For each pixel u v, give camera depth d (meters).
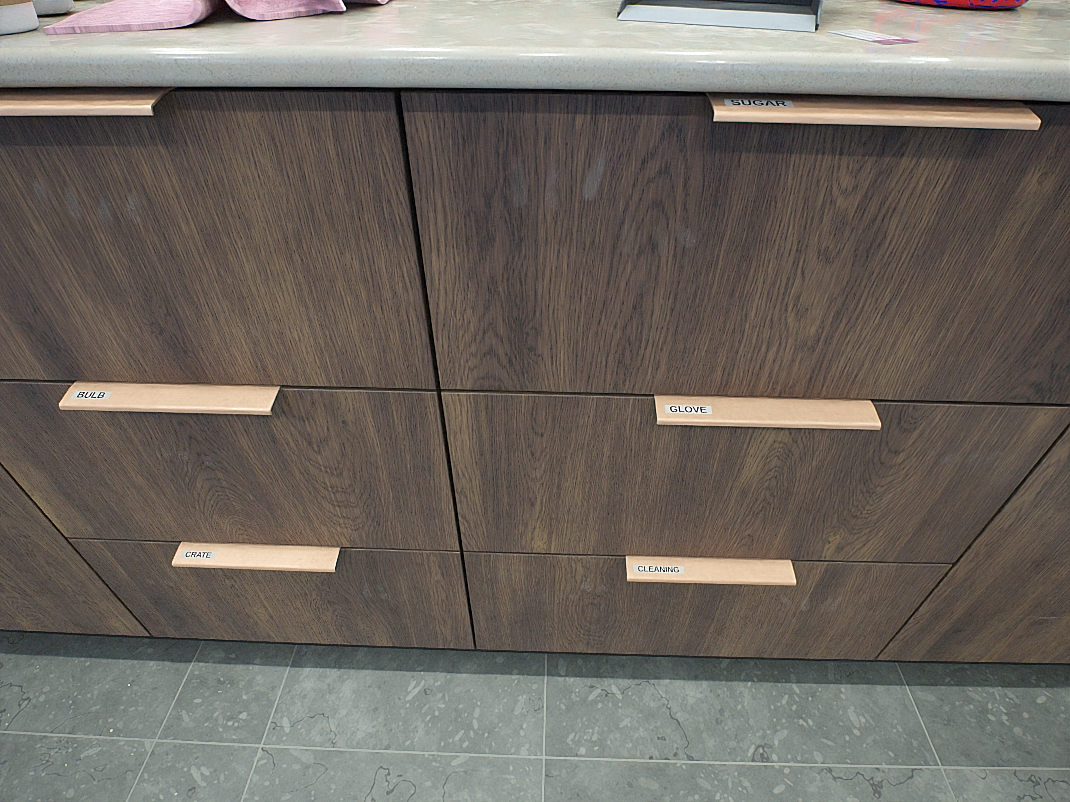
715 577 0.679
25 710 0.909
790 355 0.496
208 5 0.409
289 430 0.573
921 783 0.841
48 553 0.733
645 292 0.460
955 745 0.880
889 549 0.673
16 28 0.382
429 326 0.497
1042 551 0.668
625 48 0.339
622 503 0.631
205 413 0.561
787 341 0.486
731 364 0.504
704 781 0.845
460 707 0.923
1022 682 0.953
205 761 0.859
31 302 0.482
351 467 0.606
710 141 0.384
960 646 0.820
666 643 0.835
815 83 0.339
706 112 0.372
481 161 0.397
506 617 0.799
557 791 0.834
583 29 0.392
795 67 0.335
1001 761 0.863
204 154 0.398
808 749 0.877
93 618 0.842
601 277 0.452
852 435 0.555
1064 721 0.905
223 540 0.700
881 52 0.340
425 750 0.875
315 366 0.519
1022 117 0.345
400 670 0.967
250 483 0.628
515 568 0.720
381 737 0.888
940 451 0.566
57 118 0.385
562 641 0.840
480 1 0.510
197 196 0.418
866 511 0.629
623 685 0.951
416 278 0.458
